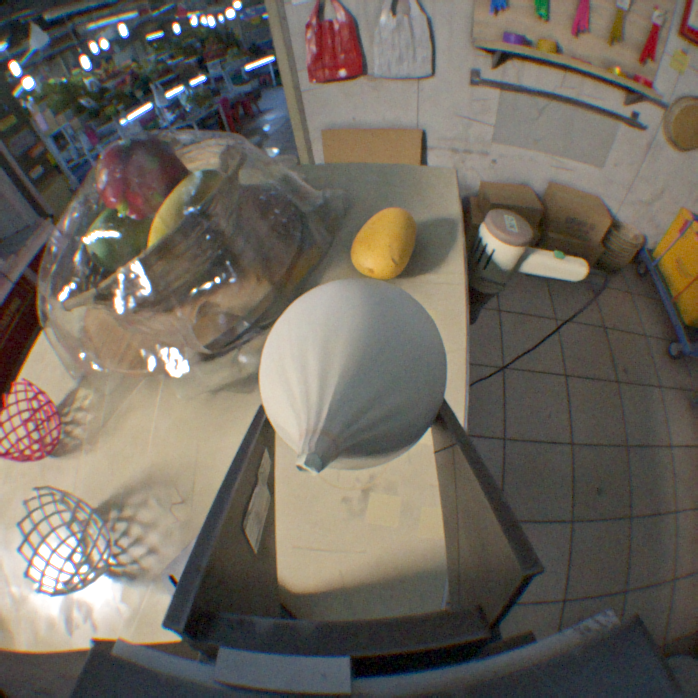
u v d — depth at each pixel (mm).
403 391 74
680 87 502
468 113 1052
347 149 1295
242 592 54
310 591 182
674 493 730
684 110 555
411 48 821
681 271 938
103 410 276
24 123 813
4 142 739
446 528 85
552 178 1198
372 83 1020
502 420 1023
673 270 999
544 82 810
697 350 860
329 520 211
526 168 1203
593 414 977
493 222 358
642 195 1046
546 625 615
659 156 828
